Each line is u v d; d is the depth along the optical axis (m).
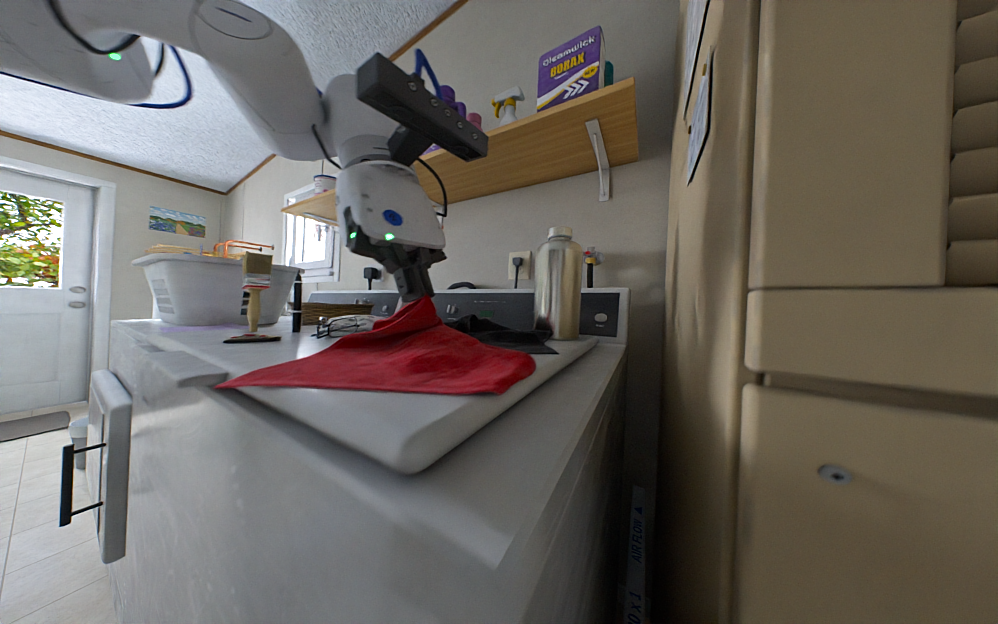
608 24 0.739
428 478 0.115
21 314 1.672
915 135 0.098
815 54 0.111
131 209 1.951
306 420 0.146
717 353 0.160
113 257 1.893
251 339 0.344
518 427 0.165
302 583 0.136
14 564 0.743
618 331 0.569
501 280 0.896
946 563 0.093
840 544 0.106
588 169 0.738
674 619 0.276
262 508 0.163
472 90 0.978
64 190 1.775
